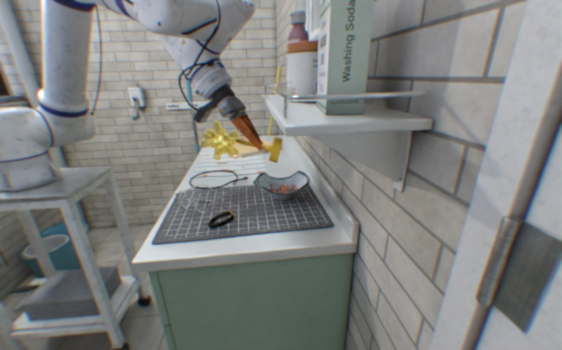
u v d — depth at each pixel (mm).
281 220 679
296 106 481
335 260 615
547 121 200
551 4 188
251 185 900
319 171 879
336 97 304
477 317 278
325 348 728
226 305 632
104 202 2192
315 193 833
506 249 236
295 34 627
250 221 678
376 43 451
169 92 1930
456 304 299
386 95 310
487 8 242
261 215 706
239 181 946
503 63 230
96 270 1040
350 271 633
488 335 273
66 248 1661
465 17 267
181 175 2175
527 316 229
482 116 254
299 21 627
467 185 278
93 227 2266
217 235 623
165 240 610
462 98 277
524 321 232
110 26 1742
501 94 230
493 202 244
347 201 643
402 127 319
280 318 667
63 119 1008
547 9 191
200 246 590
